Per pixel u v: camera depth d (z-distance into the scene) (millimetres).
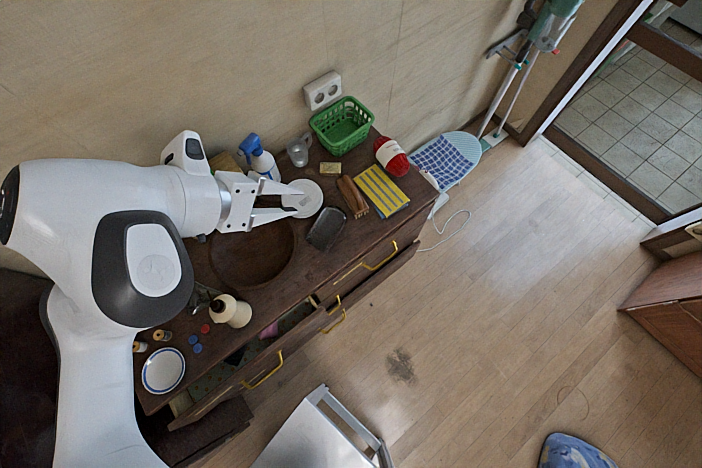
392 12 928
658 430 1441
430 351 1579
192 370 805
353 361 1565
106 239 268
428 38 1134
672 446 1417
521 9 1413
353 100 1029
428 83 1377
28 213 244
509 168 1997
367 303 1676
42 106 565
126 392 338
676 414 1465
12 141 576
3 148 576
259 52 752
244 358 950
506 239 1810
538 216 1865
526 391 1505
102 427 309
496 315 1644
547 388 1509
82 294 262
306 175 1030
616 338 1595
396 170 972
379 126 1387
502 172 1986
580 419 1458
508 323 1628
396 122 1459
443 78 1429
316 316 873
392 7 914
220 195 397
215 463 1405
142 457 295
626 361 1553
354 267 963
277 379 1536
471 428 1447
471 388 1512
